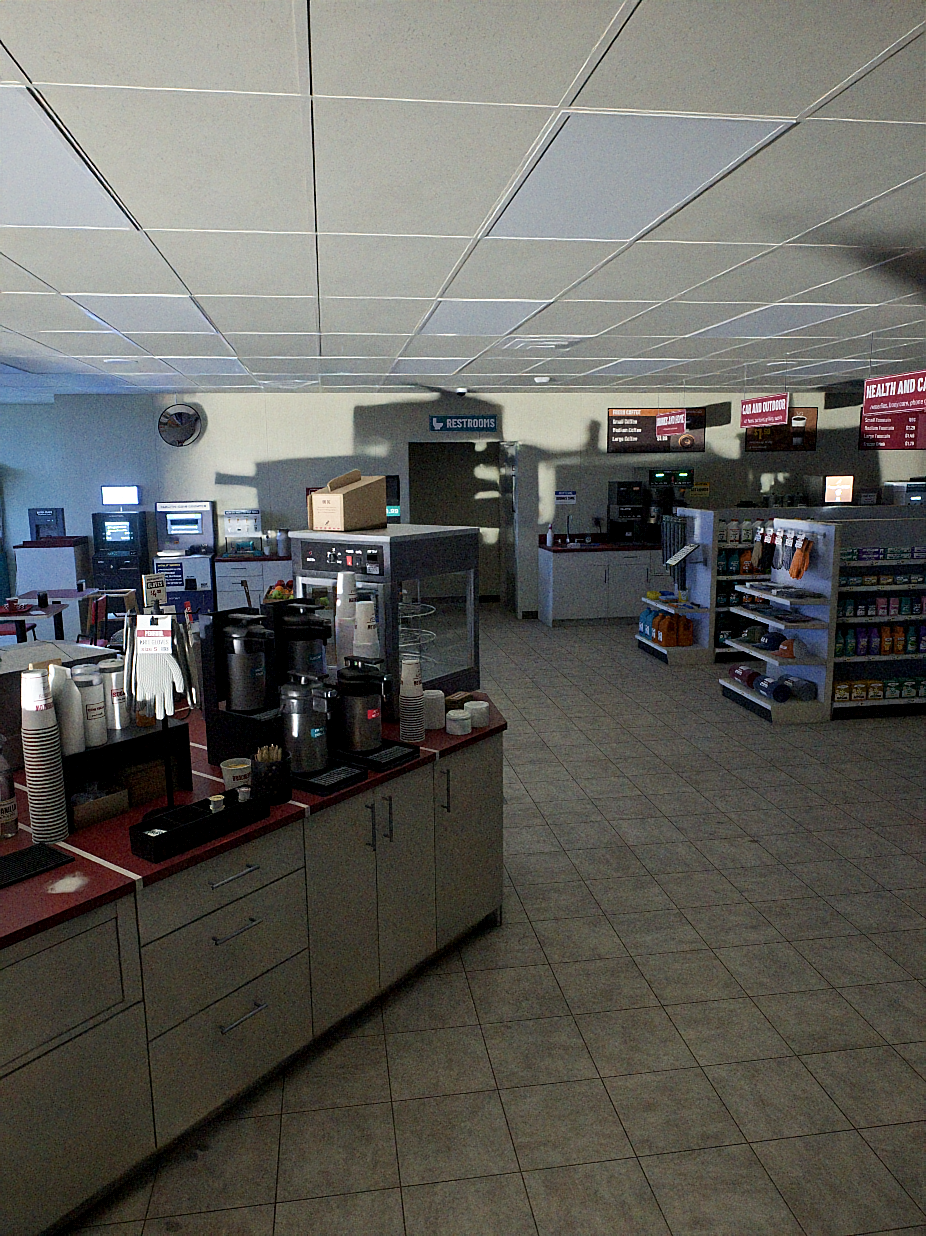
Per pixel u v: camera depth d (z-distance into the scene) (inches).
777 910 145.06
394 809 116.00
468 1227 85.30
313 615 122.47
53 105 81.85
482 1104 101.75
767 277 161.52
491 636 383.49
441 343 241.47
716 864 162.03
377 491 144.26
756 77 77.88
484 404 405.77
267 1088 104.85
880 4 65.74
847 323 216.06
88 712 96.14
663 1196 88.62
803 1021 116.12
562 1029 115.12
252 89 78.98
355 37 69.72
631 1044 111.96
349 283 161.95
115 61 73.25
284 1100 102.82
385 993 123.23
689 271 155.65
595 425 414.87
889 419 434.79
